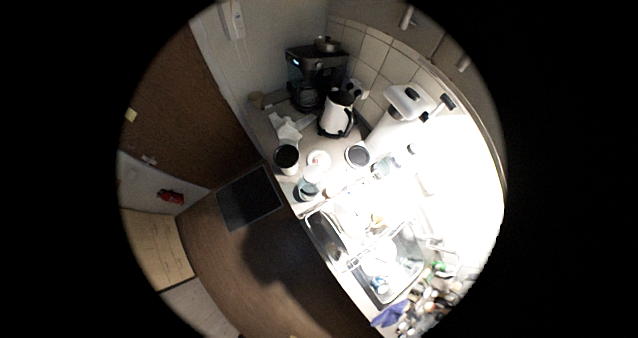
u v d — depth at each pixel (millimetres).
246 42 379
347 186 576
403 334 241
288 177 583
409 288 407
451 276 169
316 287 1119
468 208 266
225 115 732
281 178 579
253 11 235
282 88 800
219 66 413
